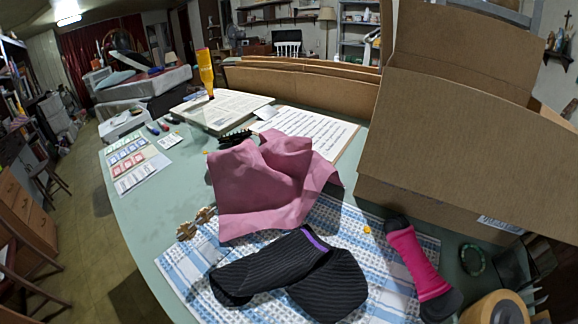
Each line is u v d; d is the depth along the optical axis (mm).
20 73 1022
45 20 1278
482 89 283
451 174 155
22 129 937
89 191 1239
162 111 2263
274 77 712
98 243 829
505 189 116
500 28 195
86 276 600
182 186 365
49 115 1620
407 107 183
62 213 948
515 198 107
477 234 200
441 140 163
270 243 254
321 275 197
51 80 2158
